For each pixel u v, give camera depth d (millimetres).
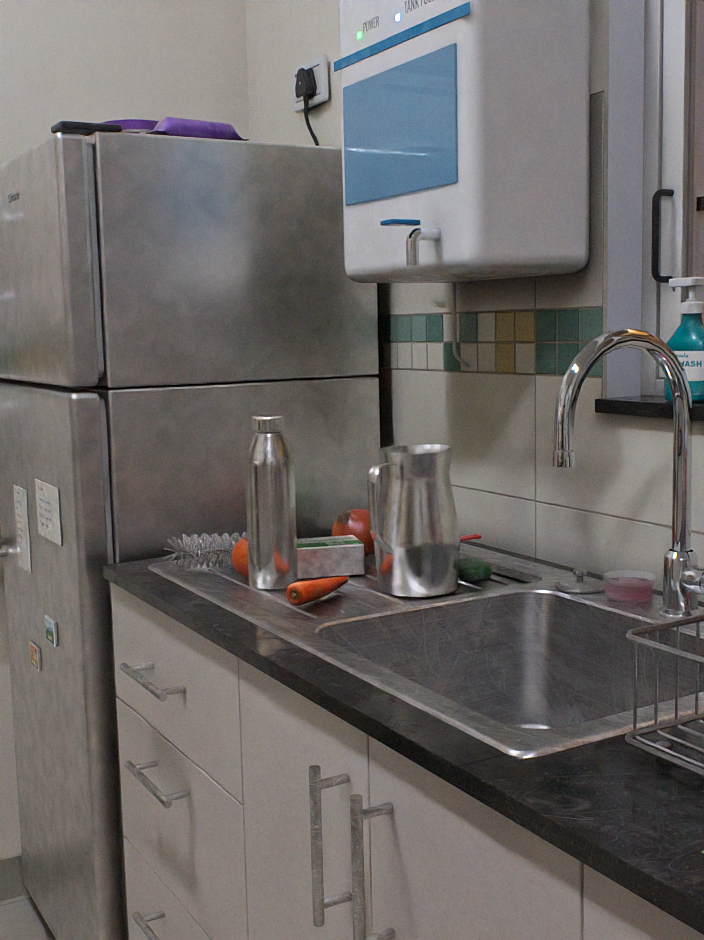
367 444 2063
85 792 1893
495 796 889
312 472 2011
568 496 1678
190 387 1878
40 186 1825
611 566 1609
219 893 1476
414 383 2021
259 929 1367
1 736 2398
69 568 1864
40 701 2124
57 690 2003
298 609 1476
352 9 1682
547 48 1500
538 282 1698
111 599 1857
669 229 1564
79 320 1772
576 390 1254
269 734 1293
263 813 1327
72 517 1821
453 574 1542
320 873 1120
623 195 1580
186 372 1871
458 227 1493
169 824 1631
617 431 1575
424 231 1516
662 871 748
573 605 1488
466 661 1498
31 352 1965
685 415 1347
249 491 1586
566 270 1572
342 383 2024
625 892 783
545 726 1535
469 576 1599
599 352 1266
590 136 1574
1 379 2316
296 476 1995
